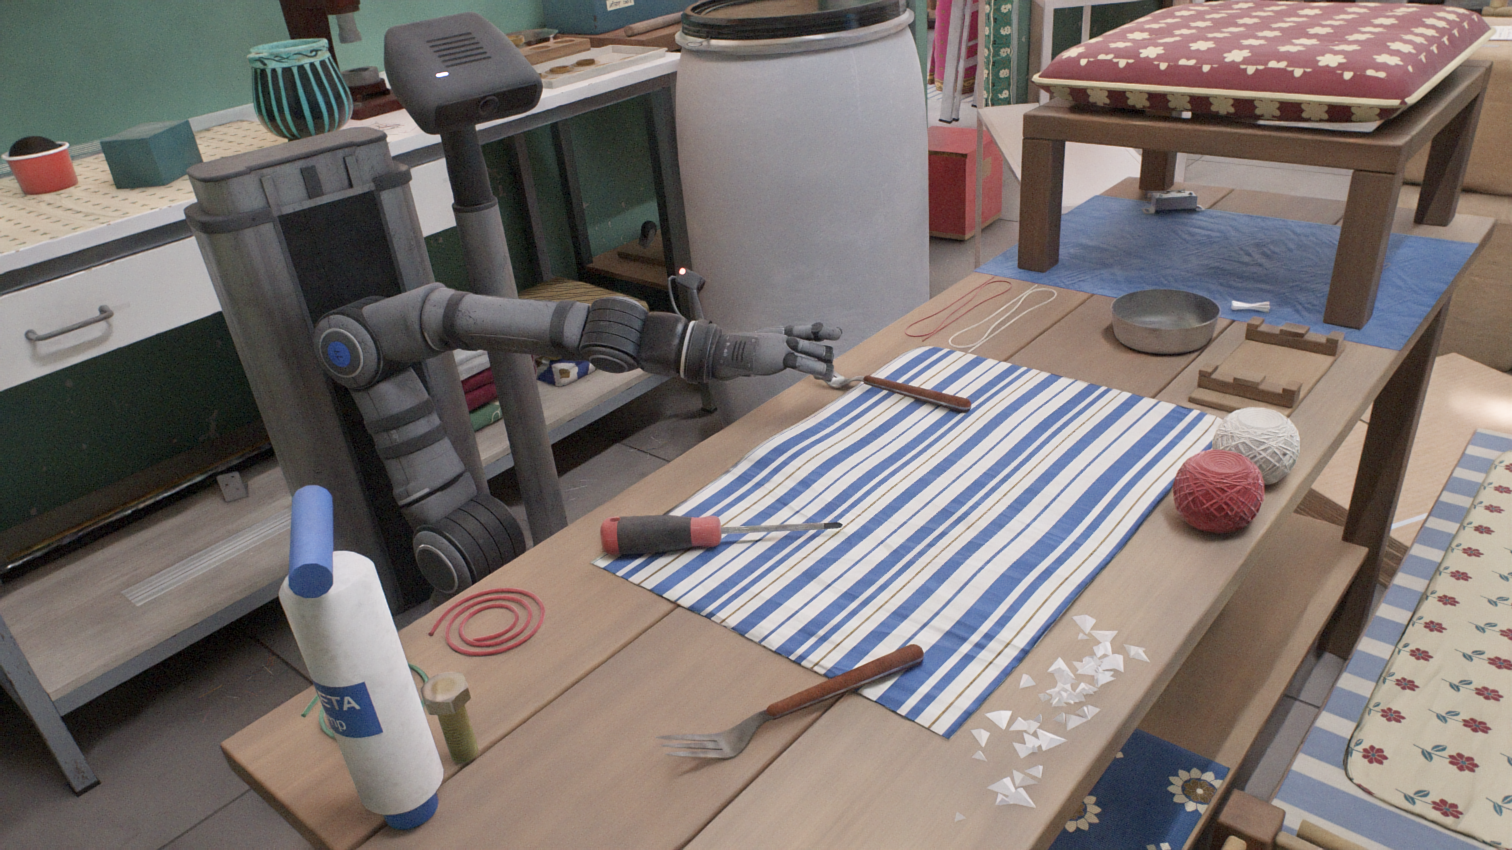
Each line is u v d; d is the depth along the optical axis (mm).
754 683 764
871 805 660
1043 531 887
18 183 1703
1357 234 1111
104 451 2208
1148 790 1267
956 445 1019
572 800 685
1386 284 1246
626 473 2457
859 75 1894
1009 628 785
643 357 1058
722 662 786
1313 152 1104
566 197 2901
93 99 2019
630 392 2433
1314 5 1313
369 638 598
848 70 1884
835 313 2083
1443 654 1139
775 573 871
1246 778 1545
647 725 737
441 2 2495
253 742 759
